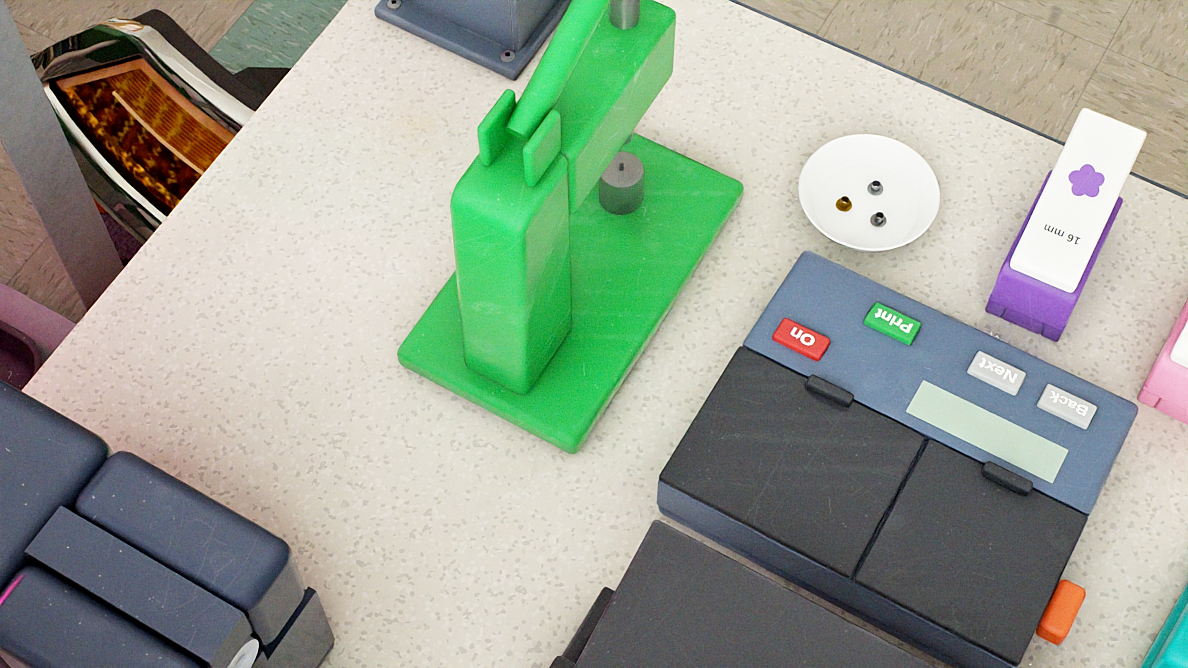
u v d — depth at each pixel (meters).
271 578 0.647
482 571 0.769
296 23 2.040
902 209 0.859
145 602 0.638
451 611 0.760
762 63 0.910
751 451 0.752
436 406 0.811
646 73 0.735
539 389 0.796
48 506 0.660
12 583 0.644
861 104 0.896
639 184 0.829
